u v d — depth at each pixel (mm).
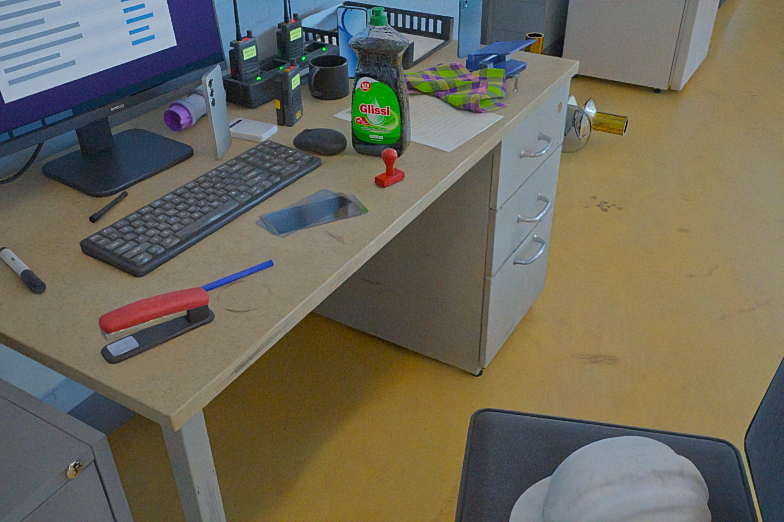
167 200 1243
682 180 2917
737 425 1858
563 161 3062
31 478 849
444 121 1558
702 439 1229
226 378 942
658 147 3161
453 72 1760
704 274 2392
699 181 2908
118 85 1321
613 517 949
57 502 867
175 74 1414
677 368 2029
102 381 921
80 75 1257
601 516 955
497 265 1791
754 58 4050
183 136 1510
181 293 986
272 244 1174
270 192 1294
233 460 1776
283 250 1160
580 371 2022
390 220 1232
